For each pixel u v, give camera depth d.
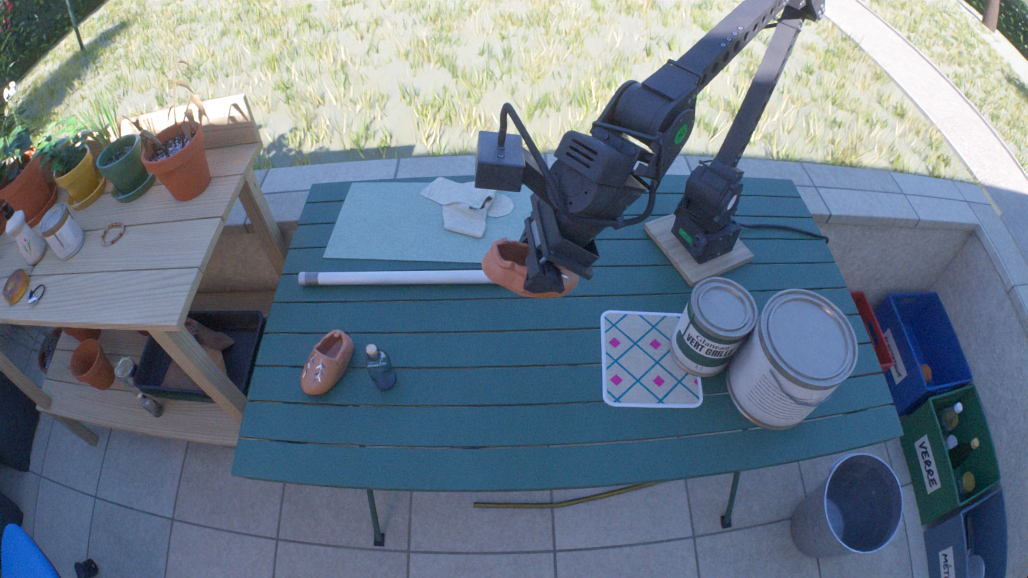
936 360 1.473
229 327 1.306
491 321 0.858
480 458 0.707
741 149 0.766
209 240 0.812
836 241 1.331
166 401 1.187
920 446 1.243
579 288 0.900
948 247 1.351
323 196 1.066
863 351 0.798
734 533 1.244
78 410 1.138
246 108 0.925
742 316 0.711
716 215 0.802
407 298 0.890
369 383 0.784
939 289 1.488
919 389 1.292
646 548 1.239
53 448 1.317
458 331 0.848
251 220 1.133
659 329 0.840
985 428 1.129
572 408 0.756
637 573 1.195
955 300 1.389
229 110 0.922
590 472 0.691
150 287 0.745
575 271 0.551
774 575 1.147
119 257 0.793
